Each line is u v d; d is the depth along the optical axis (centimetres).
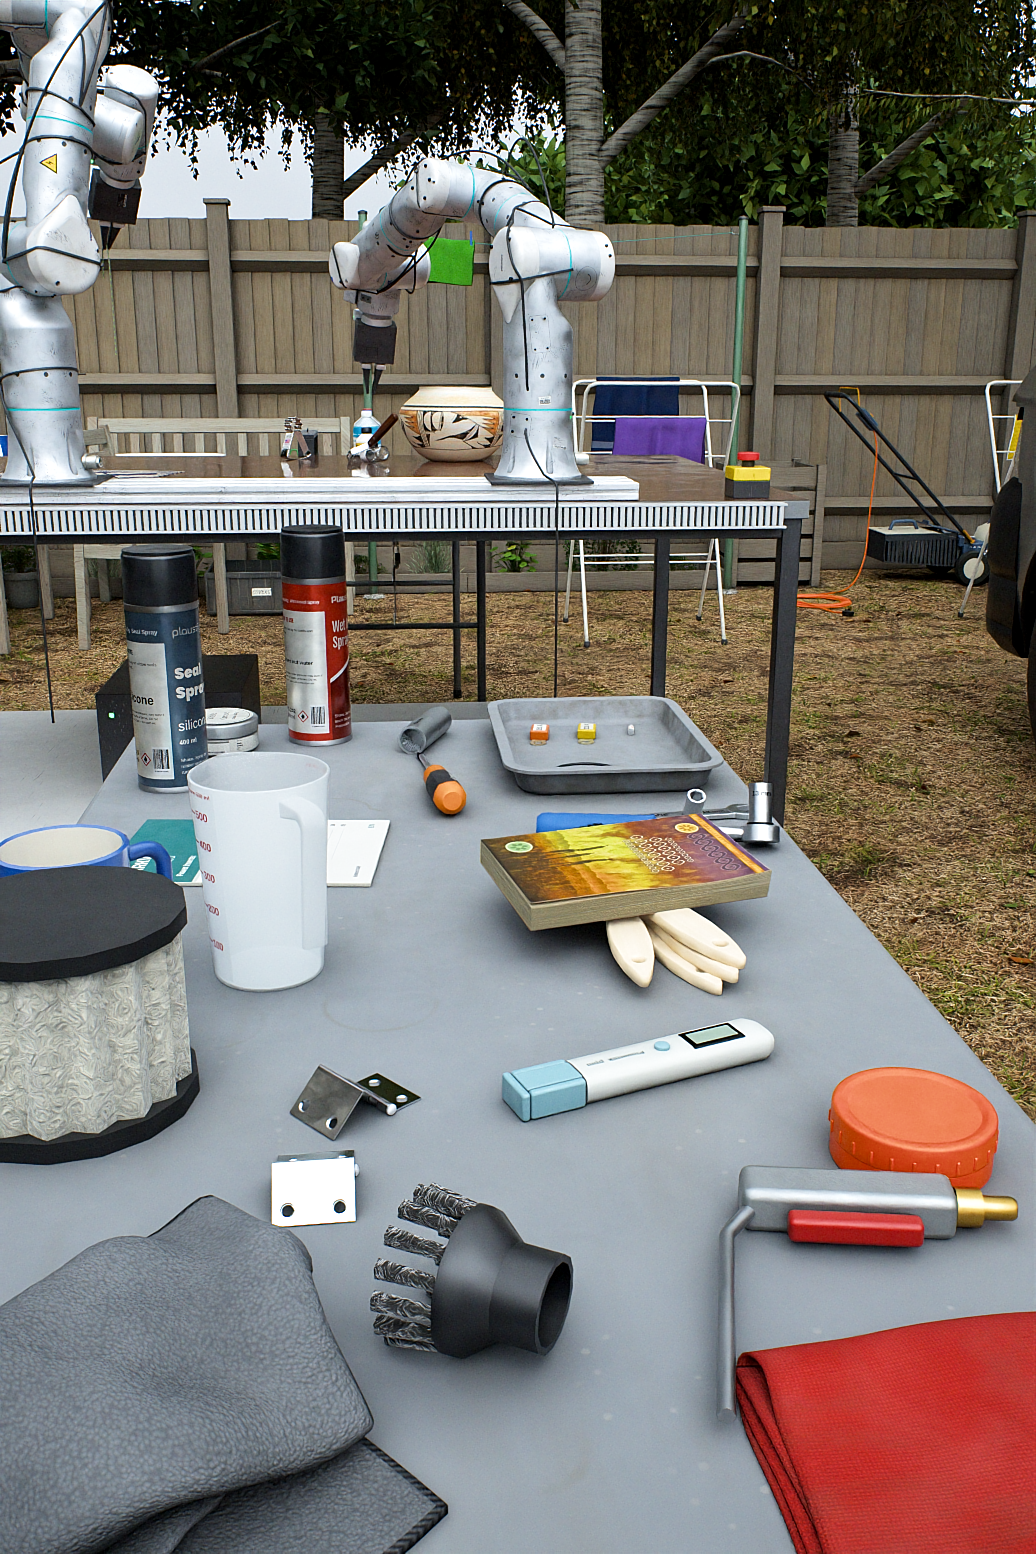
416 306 711.0
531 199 251.0
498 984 88.0
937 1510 47.0
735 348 659.4
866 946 93.9
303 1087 75.5
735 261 717.2
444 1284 52.8
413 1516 47.1
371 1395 53.1
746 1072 77.3
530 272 233.5
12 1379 46.8
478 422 327.4
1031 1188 66.5
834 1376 52.3
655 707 149.8
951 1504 47.3
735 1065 77.5
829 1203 62.2
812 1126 71.8
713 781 130.6
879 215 3131.6
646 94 1053.3
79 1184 66.5
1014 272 733.0
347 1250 61.7
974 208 3254.7
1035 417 372.1
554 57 885.8
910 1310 57.9
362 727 149.3
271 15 829.9
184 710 124.7
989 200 3216.8
